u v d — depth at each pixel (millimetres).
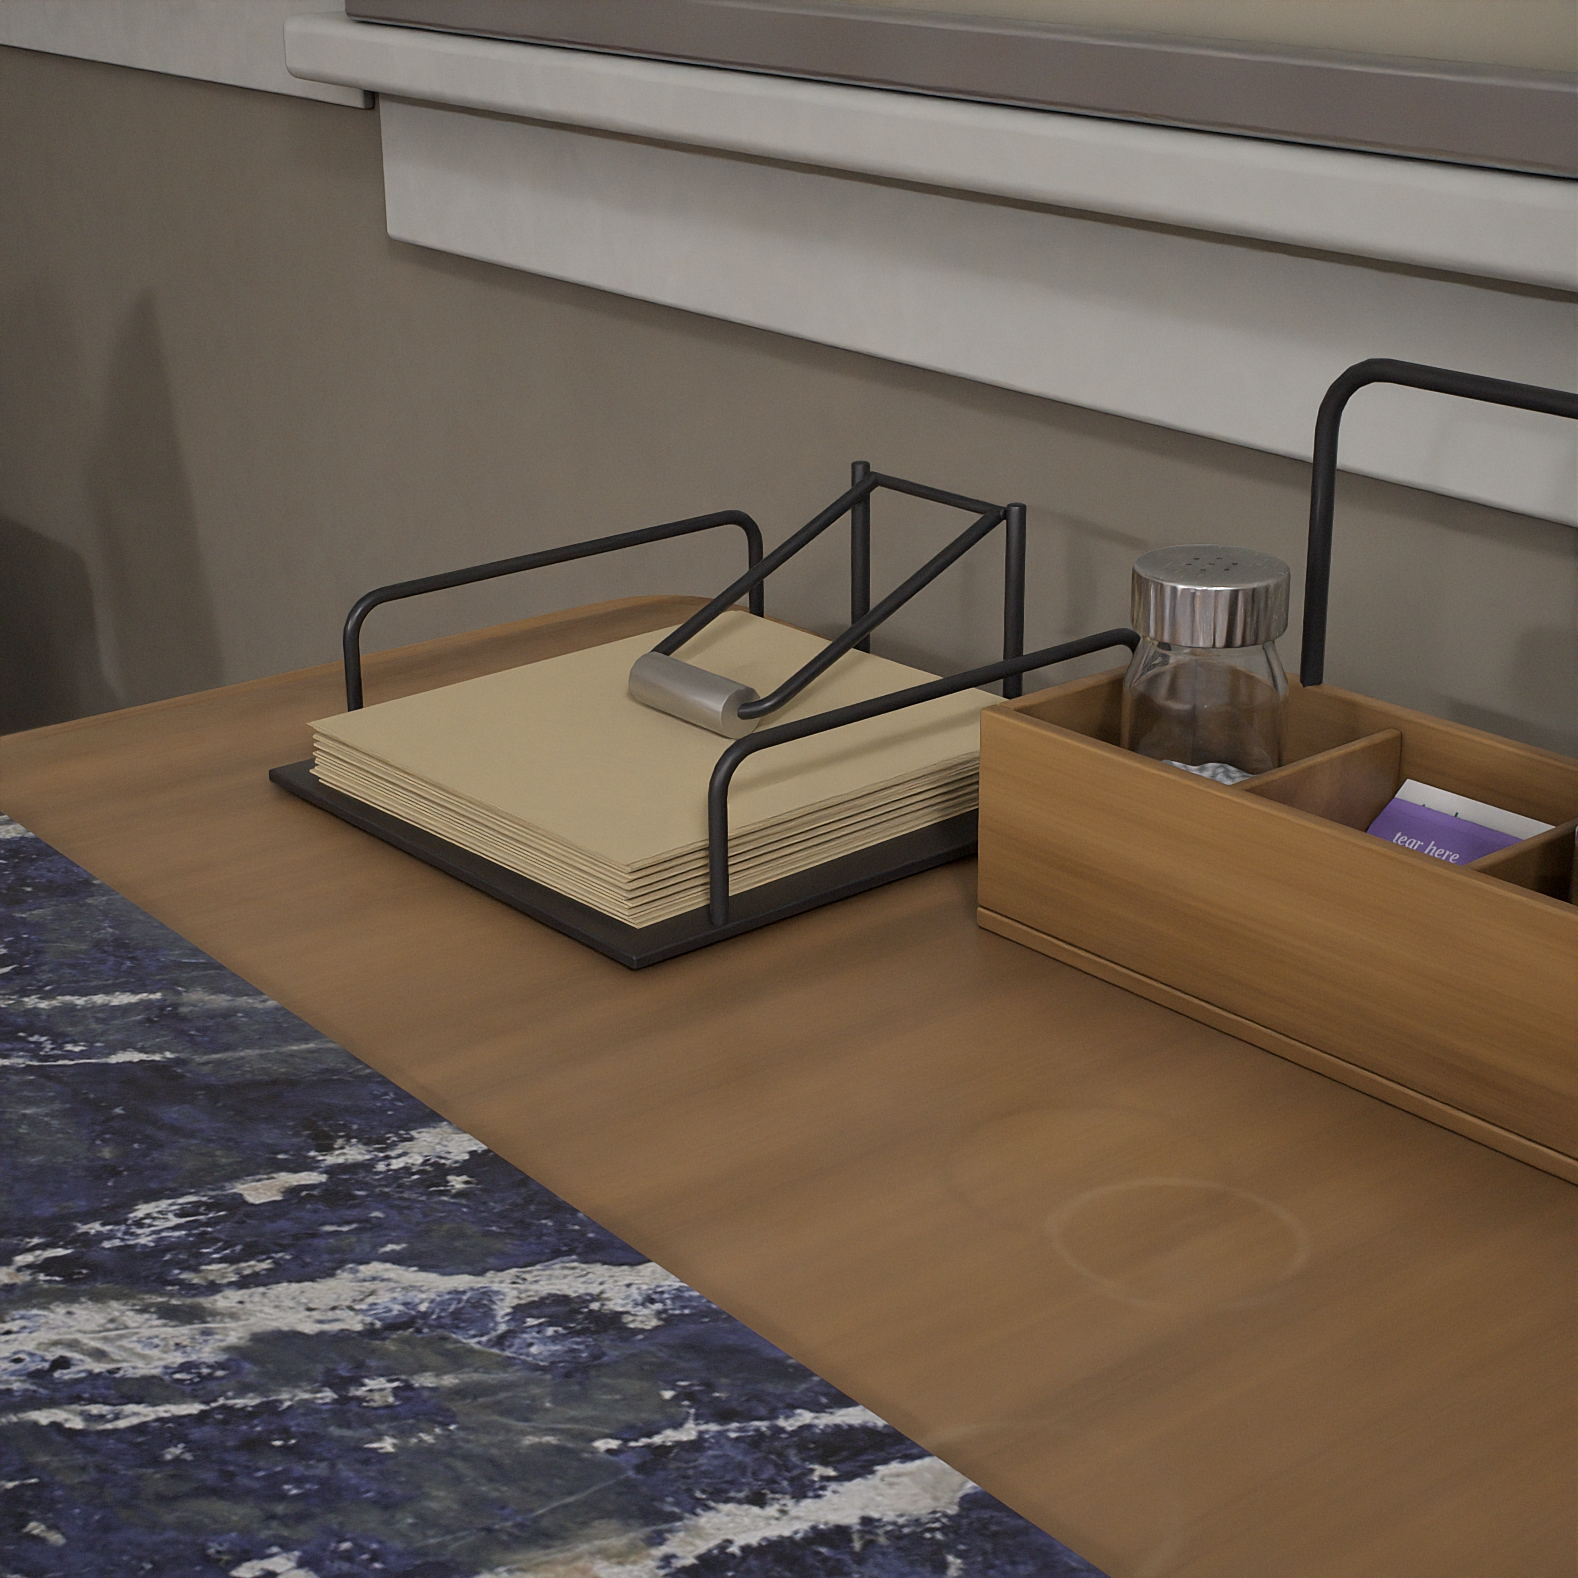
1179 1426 500
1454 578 810
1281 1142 602
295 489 1388
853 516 865
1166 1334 529
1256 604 661
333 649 1395
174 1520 470
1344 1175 588
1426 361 782
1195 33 792
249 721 872
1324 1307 538
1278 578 664
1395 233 736
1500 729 809
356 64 1147
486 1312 533
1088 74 816
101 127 1472
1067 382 902
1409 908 599
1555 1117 582
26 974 684
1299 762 665
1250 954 640
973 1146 601
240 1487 479
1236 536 876
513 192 1140
